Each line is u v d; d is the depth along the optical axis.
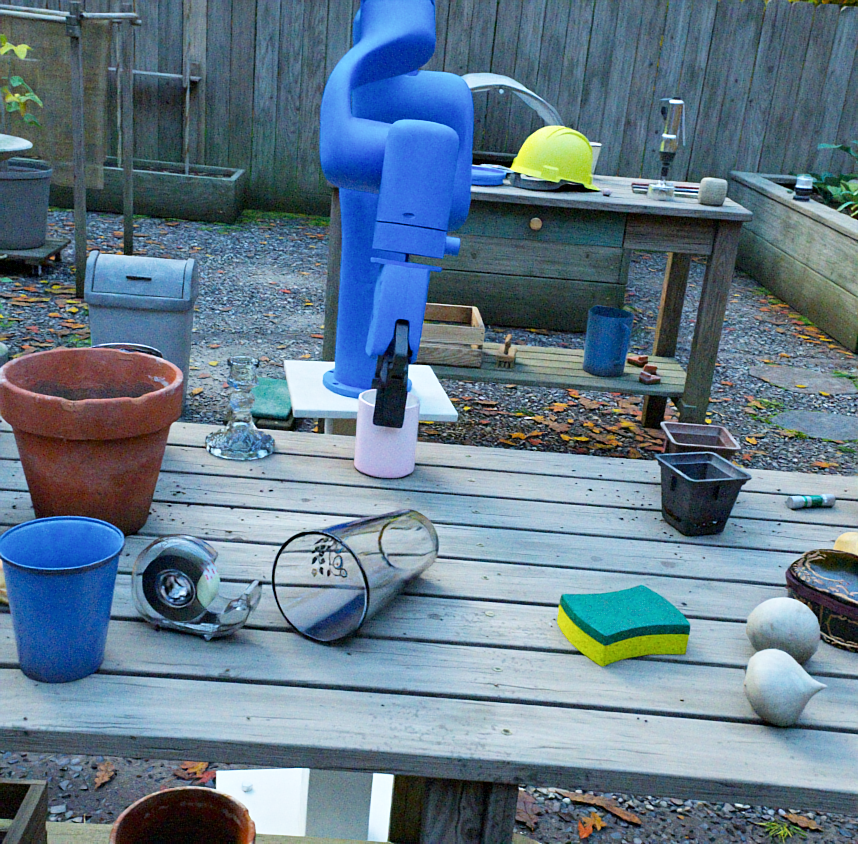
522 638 0.932
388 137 1.182
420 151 1.158
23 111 5.055
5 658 0.843
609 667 0.902
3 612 0.911
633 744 0.809
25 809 1.267
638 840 1.957
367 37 1.268
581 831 1.957
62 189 6.863
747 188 6.967
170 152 7.342
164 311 3.511
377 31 1.268
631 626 0.910
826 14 7.094
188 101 6.874
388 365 1.189
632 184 3.596
